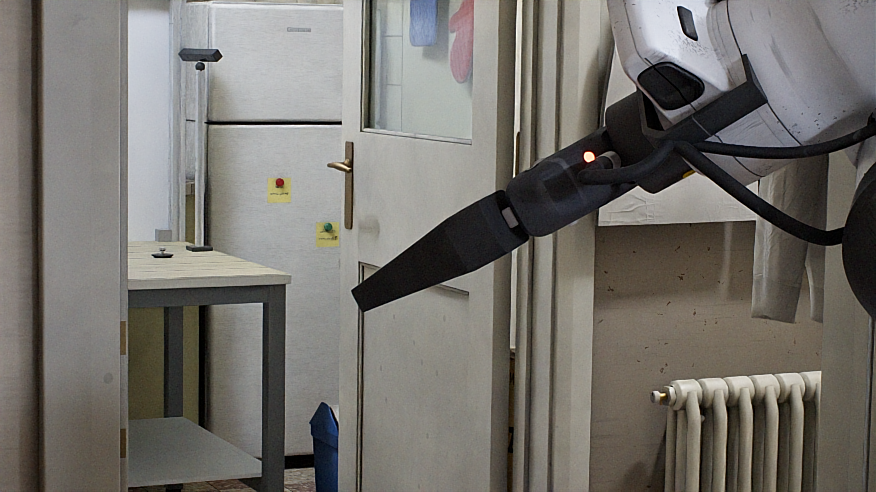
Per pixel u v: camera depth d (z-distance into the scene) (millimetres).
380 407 4487
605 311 3834
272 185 5994
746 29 945
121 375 1839
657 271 3875
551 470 3818
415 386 4302
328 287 6104
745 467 3843
